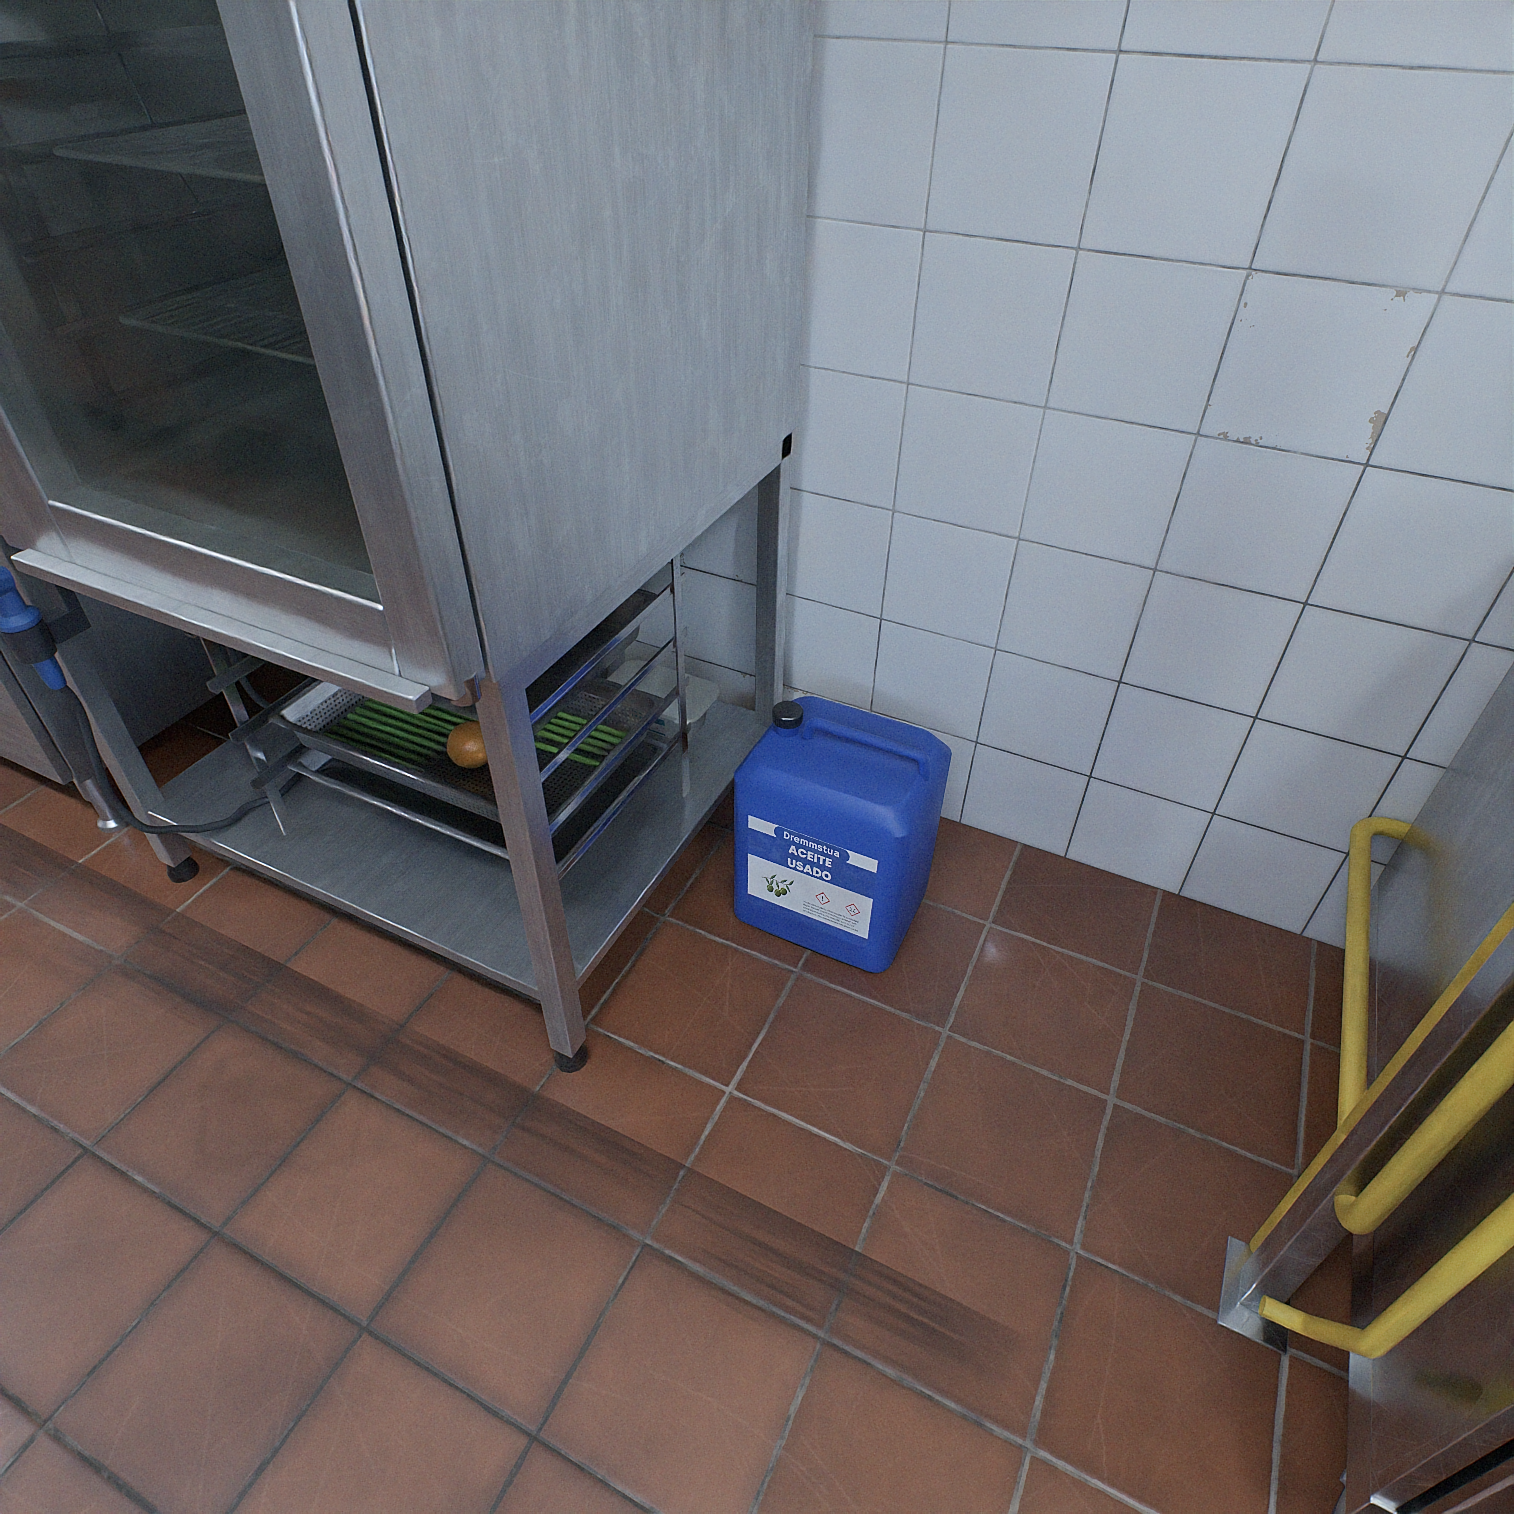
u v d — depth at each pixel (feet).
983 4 3.744
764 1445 3.698
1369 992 4.491
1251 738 5.009
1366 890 4.475
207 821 5.401
